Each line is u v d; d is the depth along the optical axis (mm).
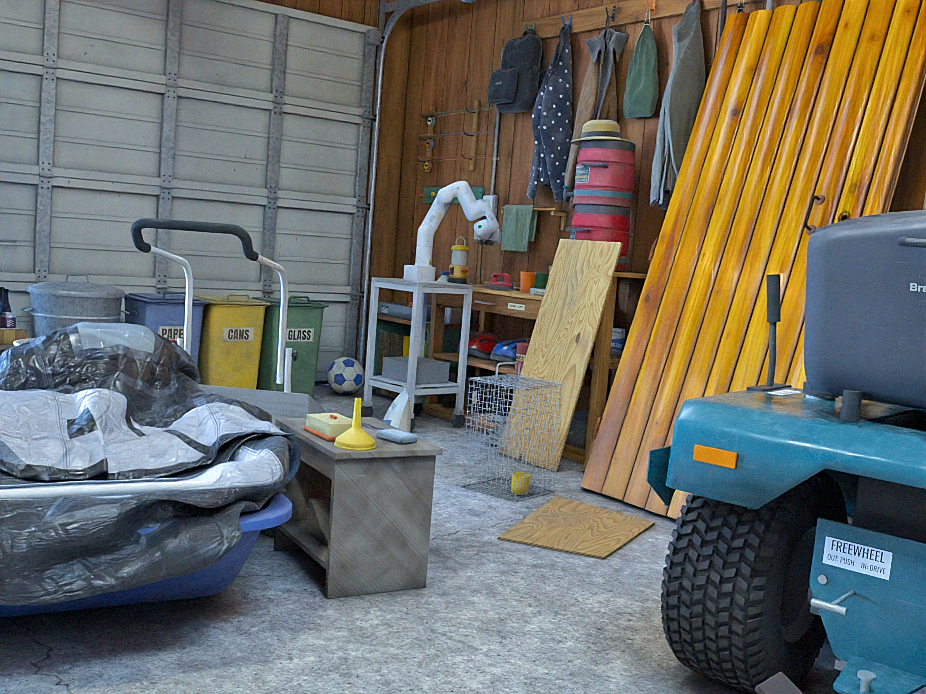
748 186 3585
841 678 1637
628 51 4577
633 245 4562
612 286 4173
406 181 6079
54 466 2183
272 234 5600
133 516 1876
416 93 5988
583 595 2602
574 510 3434
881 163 3188
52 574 1783
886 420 1875
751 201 3554
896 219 1648
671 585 1970
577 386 4080
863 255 1680
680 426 1854
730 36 3876
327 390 5743
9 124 4716
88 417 2285
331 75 5721
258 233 5581
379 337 5692
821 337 1762
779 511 1905
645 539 3172
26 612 2051
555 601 2541
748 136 3656
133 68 5036
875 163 3224
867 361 1716
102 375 2784
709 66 4197
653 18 4425
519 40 5032
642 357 3748
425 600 2476
